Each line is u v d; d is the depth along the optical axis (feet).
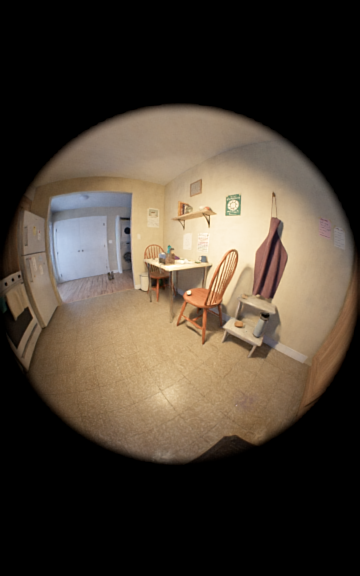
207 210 3.769
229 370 2.529
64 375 1.528
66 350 2.358
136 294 7.116
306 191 1.200
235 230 3.685
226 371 2.511
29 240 1.794
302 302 2.185
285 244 2.396
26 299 1.789
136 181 5.346
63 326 3.338
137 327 4.229
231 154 2.468
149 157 3.284
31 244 1.997
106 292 7.119
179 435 0.951
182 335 3.978
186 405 1.676
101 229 9.872
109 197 7.248
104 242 10.566
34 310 2.265
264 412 1.070
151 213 6.855
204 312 3.412
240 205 3.211
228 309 4.644
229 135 1.527
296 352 2.214
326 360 0.788
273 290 2.975
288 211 1.987
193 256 5.838
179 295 7.250
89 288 7.580
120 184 4.873
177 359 2.983
